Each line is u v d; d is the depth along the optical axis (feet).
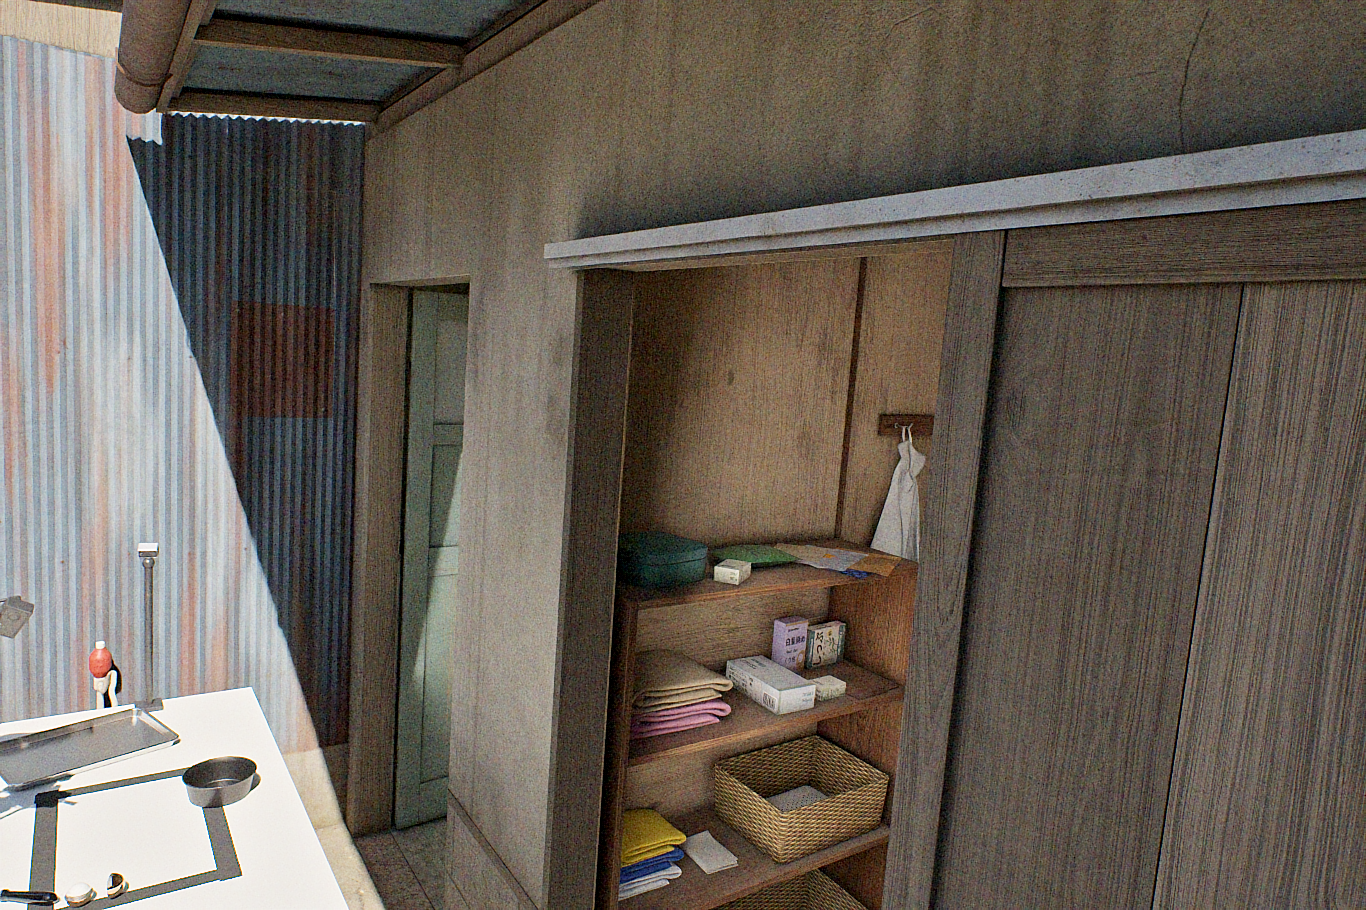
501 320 6.159
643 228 4.567
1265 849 2.054
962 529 2.727
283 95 8.478
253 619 9.239
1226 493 2.119
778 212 3.376
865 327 8.197
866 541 8.618
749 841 7.315
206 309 8.601
